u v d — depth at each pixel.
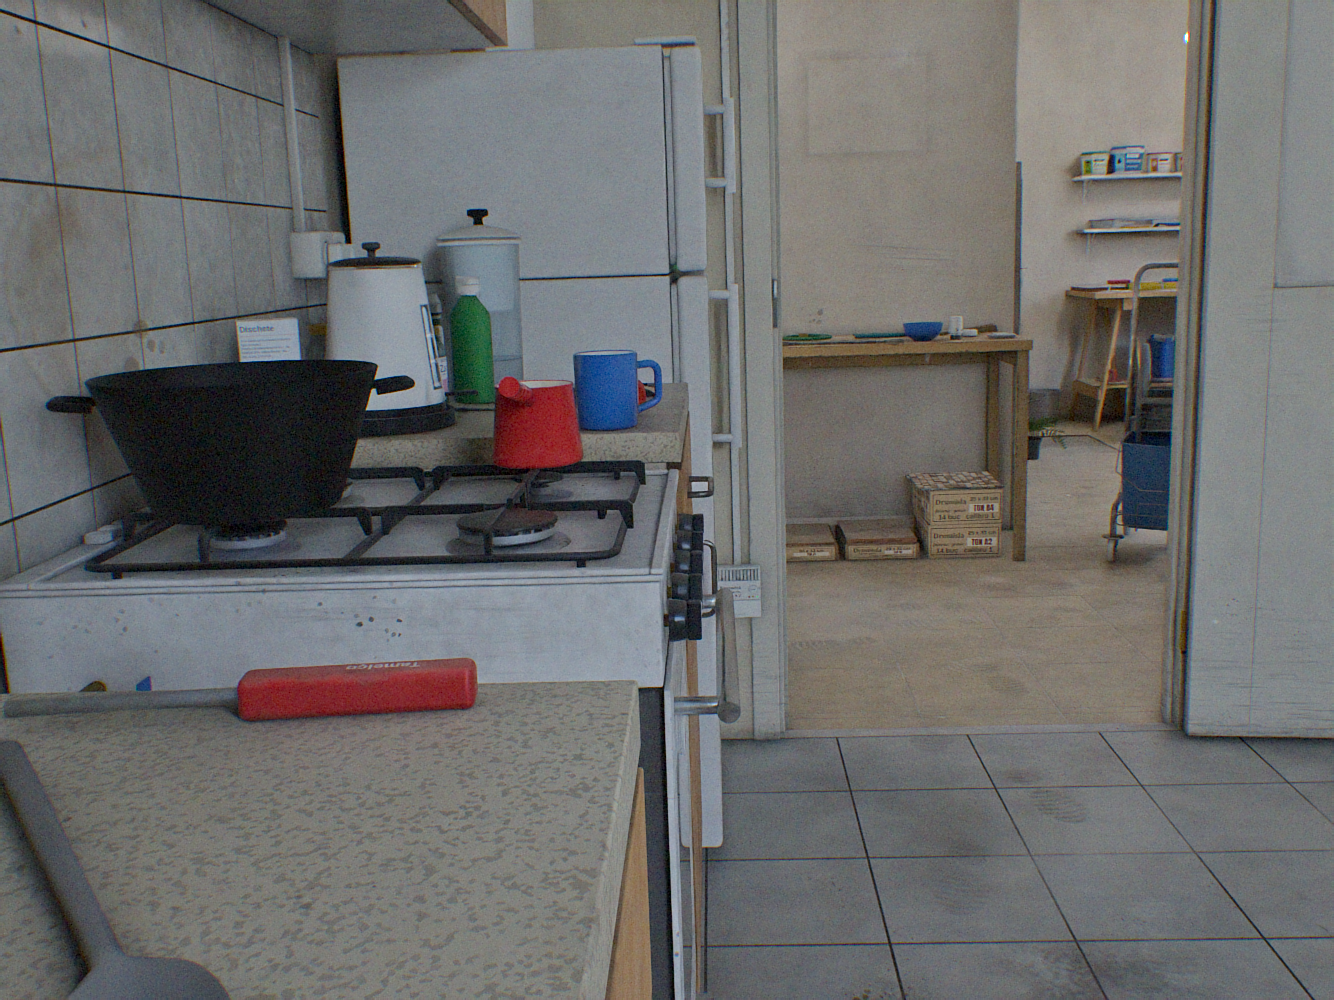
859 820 2.536
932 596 4.117
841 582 4.326
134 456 1.131
